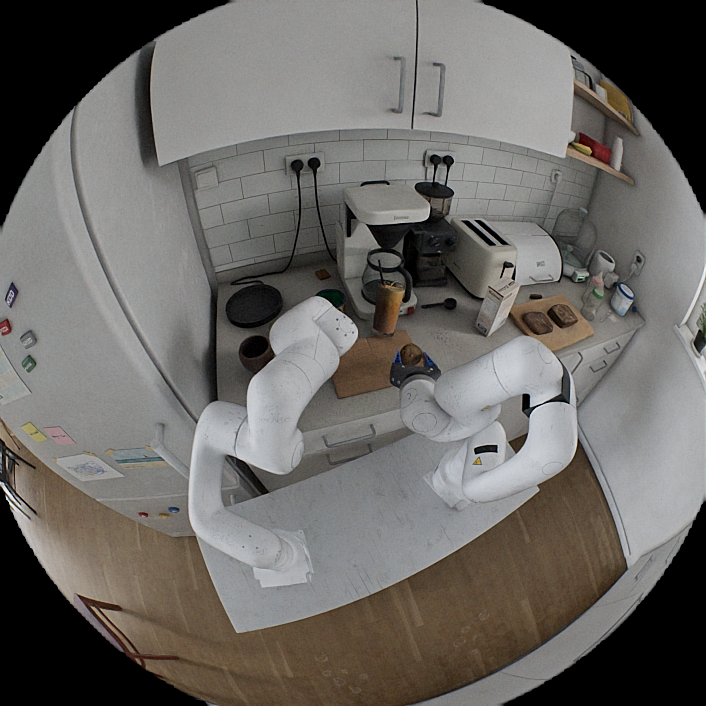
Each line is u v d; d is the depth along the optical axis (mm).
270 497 757
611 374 1332
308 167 836
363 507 750
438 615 1070
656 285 907
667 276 816
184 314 697
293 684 783
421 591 1162
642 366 1094
